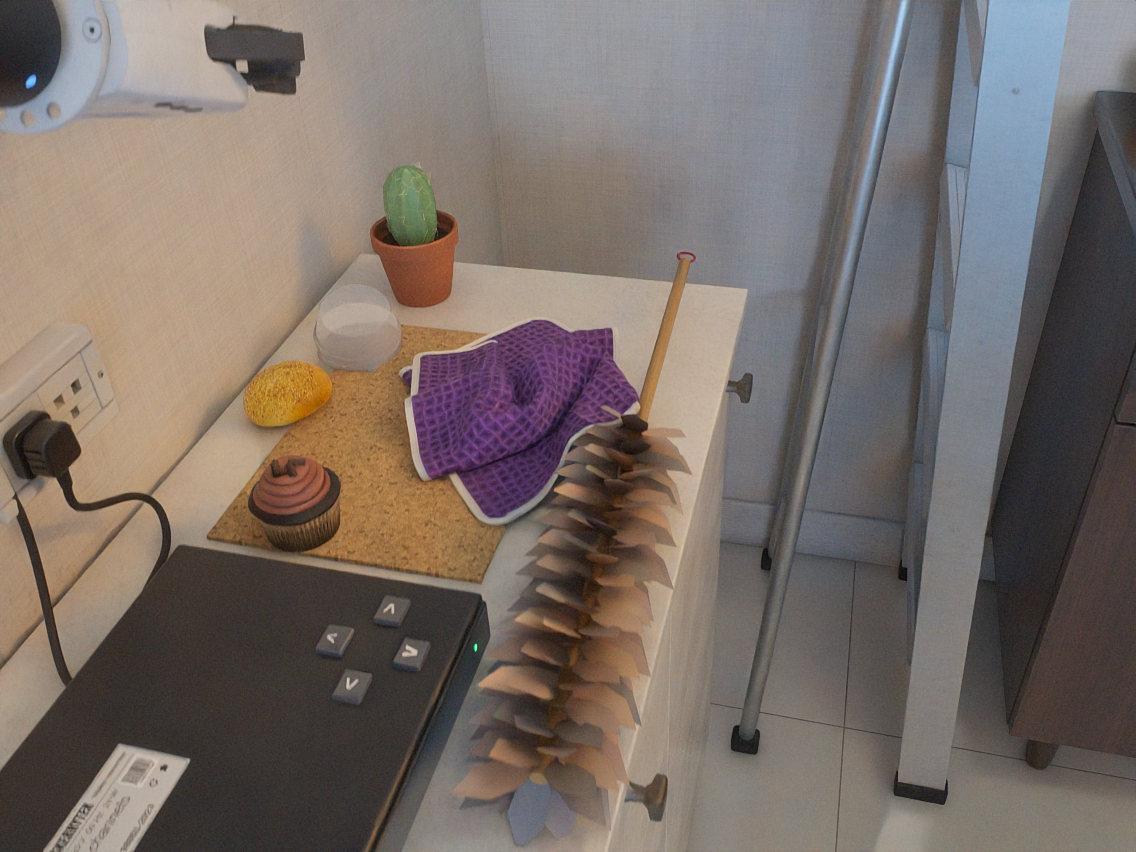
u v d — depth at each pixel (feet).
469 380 2.821
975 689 5.314
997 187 3.133
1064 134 4.400
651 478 2.473
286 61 1.615
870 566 6.027
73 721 1.963
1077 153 4.432
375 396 2.999
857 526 5.900
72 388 2.351
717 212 5.009
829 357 3.696
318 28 3.338
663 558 2.455
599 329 3.017
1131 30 4.105
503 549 2.500
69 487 2.250
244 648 2.088
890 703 5.267
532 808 1.886
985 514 3.826
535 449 2.761
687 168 4.913
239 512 2.623
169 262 2.740
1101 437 3.680
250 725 1.939
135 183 2.571
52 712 1.981
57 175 2.314
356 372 3.101
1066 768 4.934
